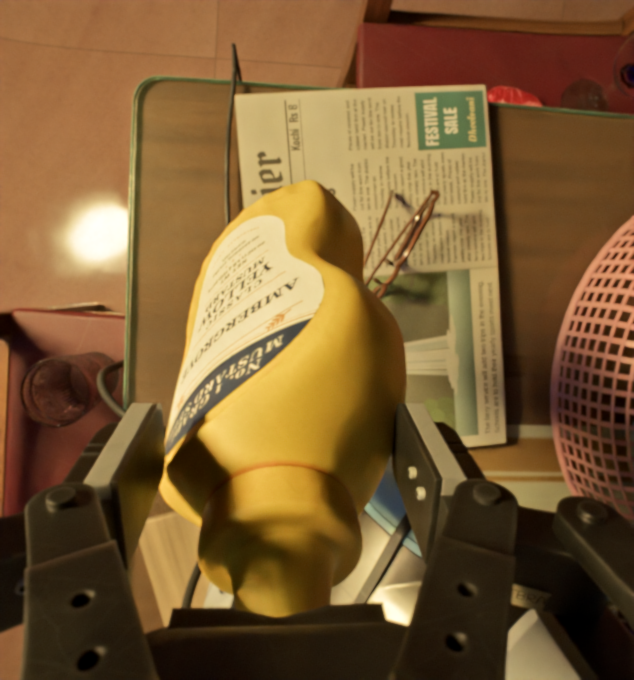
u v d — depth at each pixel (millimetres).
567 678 185
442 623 63
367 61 699
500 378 412
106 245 1121
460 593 70
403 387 145
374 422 136
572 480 420
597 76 726
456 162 400
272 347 140
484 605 66
